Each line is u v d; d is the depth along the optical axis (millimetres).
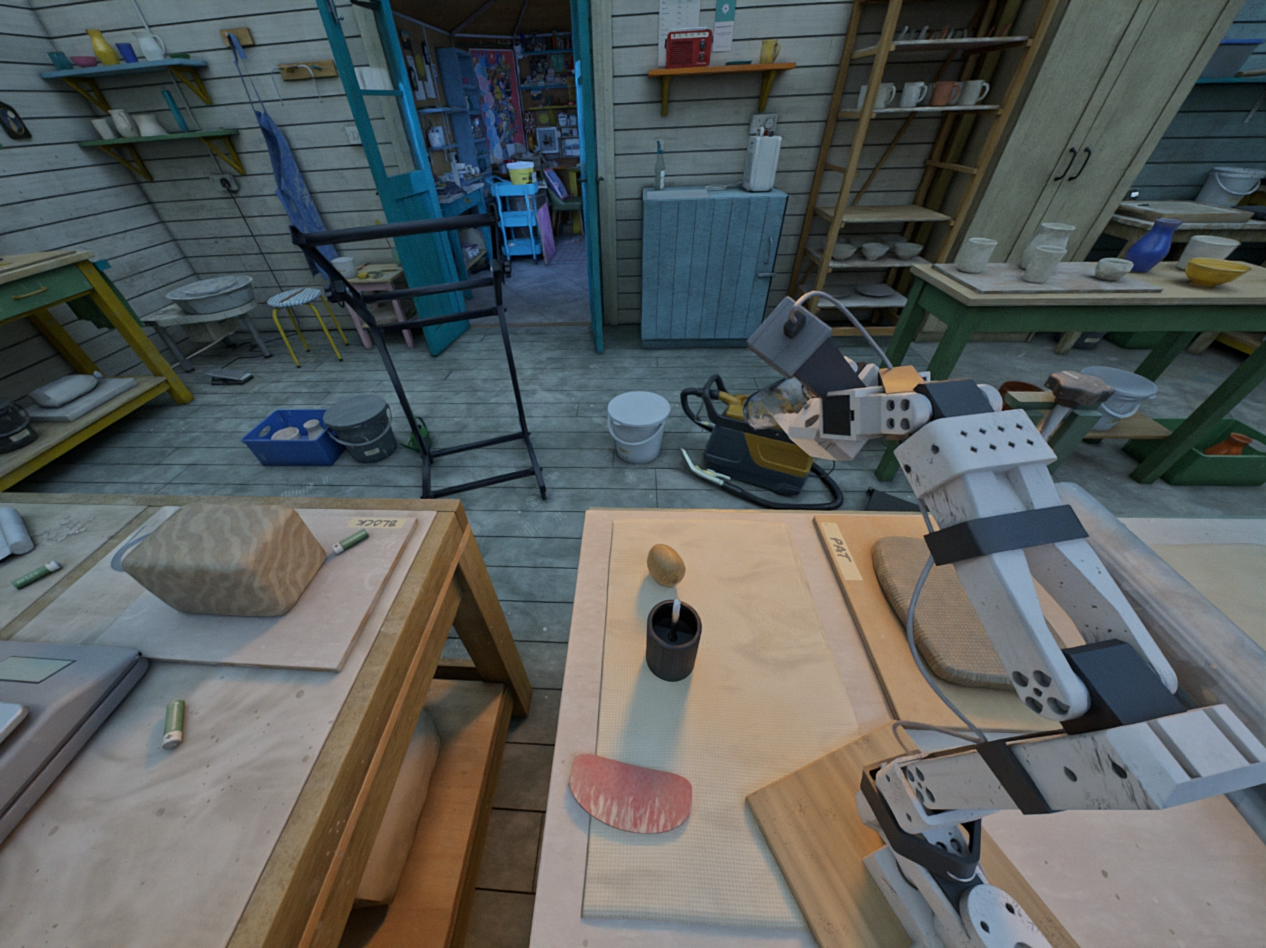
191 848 374
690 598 491
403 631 538
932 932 263
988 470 195
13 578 617
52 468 2175
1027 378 2449
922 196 2589
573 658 444
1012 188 2250
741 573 513
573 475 1958
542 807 1025
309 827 385
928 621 422
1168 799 133
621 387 2555
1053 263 1305
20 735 390
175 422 2472
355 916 726
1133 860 306
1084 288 1305
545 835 335
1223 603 453
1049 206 2285
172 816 392
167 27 2305
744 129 2467
